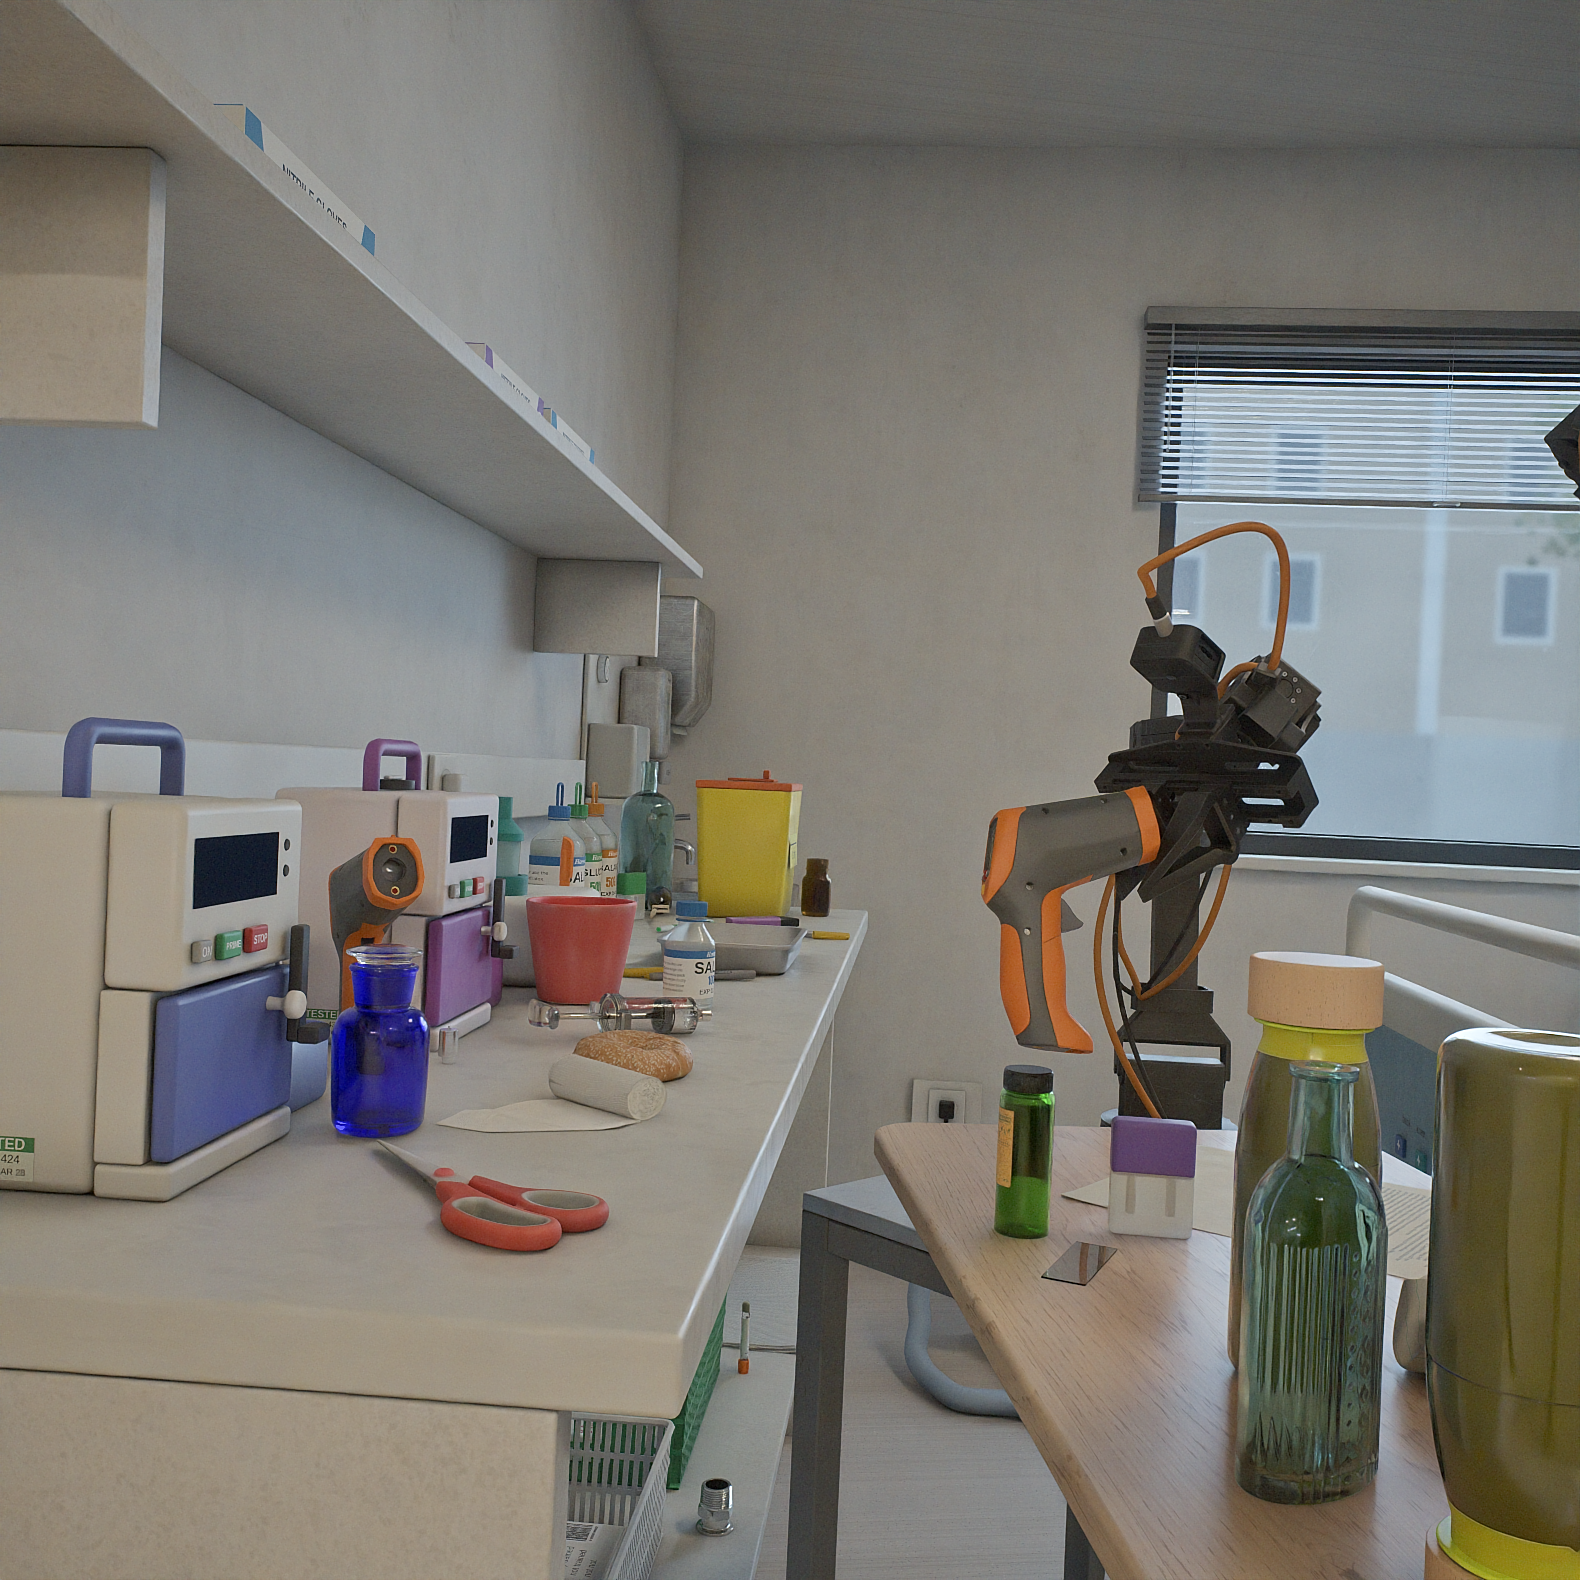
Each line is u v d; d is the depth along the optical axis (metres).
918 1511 2.358
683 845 3.283
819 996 1.577
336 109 1.588
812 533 3.615
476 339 2.092
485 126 2.092
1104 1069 3.567
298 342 1.226
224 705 1.393
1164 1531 0.568
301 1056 0.970
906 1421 2.683
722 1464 1.778
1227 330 3.513
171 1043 0.768
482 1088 1.066
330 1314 0.632
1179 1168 0.933
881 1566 2.190
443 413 1.454
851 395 3.604
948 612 3.589
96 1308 0.640
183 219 0.954
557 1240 0.722
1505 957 3.487
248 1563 0.635
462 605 2.081
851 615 3.608
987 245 3.573
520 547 2.341
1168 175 3.536
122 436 1.201
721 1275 0.741
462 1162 0.869
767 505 3.623
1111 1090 3.566
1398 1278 0.881
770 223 3.617
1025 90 3.277
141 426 0.853
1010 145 3.561
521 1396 0.624
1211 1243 0.931
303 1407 0.632
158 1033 0.768
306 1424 0.632
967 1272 0.855
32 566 1.090
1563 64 3.072
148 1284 0.653
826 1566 1.414
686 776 3.646
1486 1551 0.491
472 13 2.016
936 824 3.595
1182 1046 3.551
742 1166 0.887
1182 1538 0.564
